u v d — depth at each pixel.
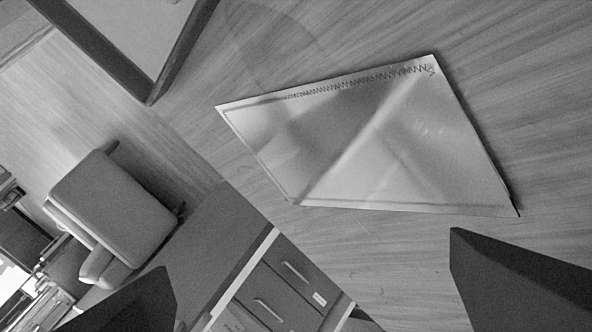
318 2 0.348
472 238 0.088
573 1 0.251
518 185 0.368
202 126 0.595
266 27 0.399
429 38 0.317
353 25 0.345
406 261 0.553
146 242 3.509
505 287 0.075
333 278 0.715
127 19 0.497
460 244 0.091
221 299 1.277
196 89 0.538
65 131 4.188
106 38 0.551
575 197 0.345
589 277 0.065
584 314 0.057
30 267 10.226
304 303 1.951
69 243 5.659
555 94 0.295
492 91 0.320
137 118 3.079
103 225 3.393
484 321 0.084
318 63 0.395
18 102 4.355
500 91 0.316
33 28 2.190
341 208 0.548
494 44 0.294
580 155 0.317
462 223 0.442
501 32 0.286
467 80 0.325
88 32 0.546
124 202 3.487
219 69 0.483
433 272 0.536
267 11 0.384
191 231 2.080
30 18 2.192
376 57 0.355
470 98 0.334
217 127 0.575
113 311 0.077
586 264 0.389
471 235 0.090
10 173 7.440
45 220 9.246
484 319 0.084
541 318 0.067
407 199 0.446
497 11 0.278
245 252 1.333
